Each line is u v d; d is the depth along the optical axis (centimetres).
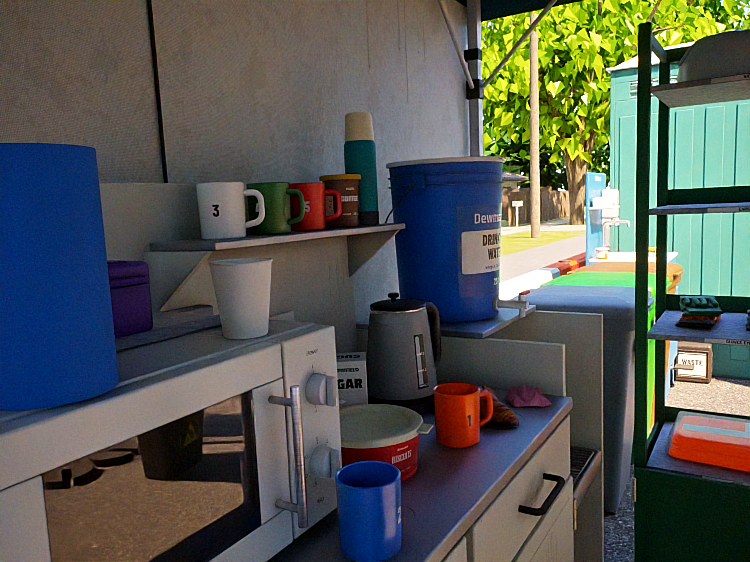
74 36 103.4
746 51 161.2
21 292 51.9
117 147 110.8
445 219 152.5
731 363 428.2
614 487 250.8
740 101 406.2
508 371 141.6
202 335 81.4
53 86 100.6
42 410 54.0
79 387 54.6
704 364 417.9
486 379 144.7
